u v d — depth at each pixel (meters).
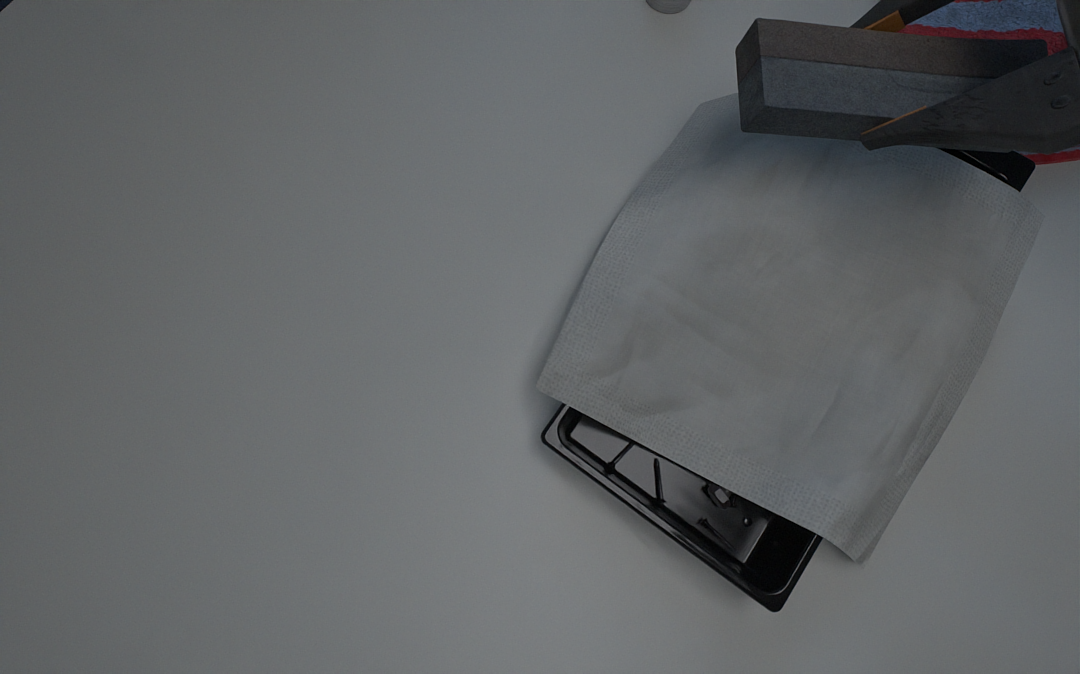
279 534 0.346
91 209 0.393
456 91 0.423
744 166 0.358
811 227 0.358
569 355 0.330
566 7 0.444
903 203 0.356
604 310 0.338
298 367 0.370
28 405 0.360
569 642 0.336
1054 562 0.354
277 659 0.329
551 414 0.367
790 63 0.287
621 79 0.430
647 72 0.432
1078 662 0.342
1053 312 0.394
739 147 0.364
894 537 0.355
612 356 0.335
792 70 0.286
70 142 0.405
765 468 0.342
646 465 0.360
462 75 0.427
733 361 0.360
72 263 0.383
